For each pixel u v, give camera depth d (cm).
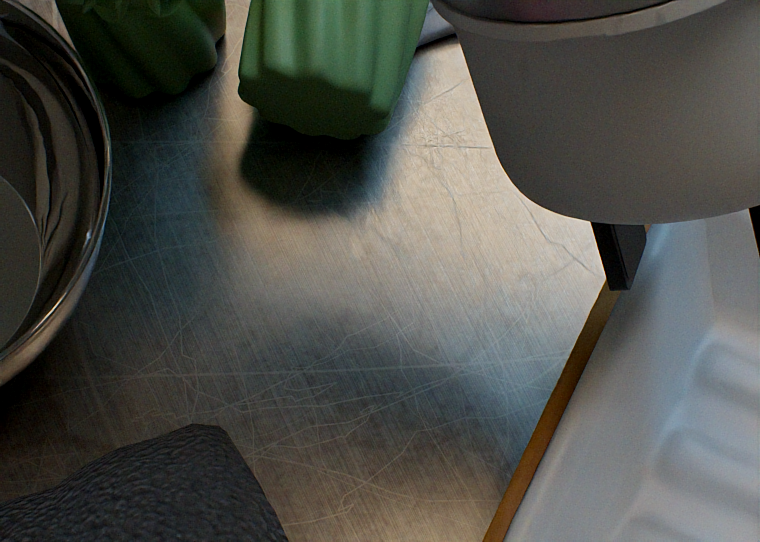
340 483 48.5
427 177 51.9
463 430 49.0
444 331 50.1
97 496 43.4
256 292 50.6
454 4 37.1
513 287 50.6
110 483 43.6
